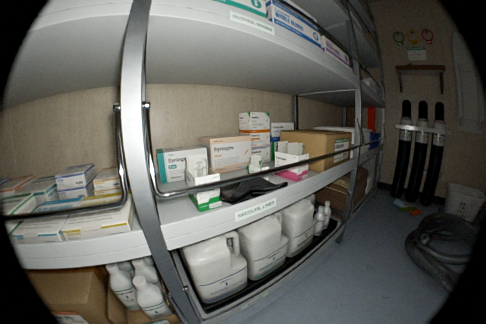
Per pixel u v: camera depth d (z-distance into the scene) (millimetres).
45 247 99
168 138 612
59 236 141
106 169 431
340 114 1414
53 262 104
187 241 249
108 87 439
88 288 186
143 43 163
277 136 753
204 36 254
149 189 203
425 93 849
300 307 436
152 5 152
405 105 975
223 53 344
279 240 502
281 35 295
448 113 674
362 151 833
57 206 207
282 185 371
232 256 463
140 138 188
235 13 227
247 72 507
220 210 278
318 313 391
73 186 301
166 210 322
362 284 461
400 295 315
